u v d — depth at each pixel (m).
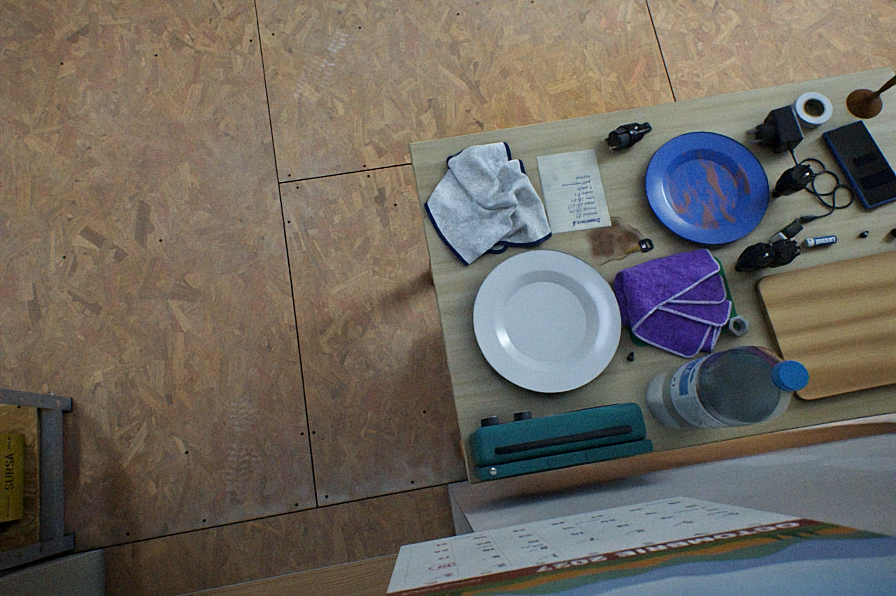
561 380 1.000
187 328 1.795
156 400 1.745
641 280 1.023
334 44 2.025
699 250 1.069
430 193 1.106
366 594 1.627
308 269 1.840
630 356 1.027
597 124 1.141
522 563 0.458
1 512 1.511
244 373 1.764
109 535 1.659
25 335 1.787
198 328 1.795
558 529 0.585
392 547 1.655
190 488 1.689
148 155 1.925
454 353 1.036
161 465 1.703
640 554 0.421
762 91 1.159
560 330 1.035
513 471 0.861
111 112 1.960
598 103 1.980
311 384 1.758
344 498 1.684
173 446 1.715
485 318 1.024
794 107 1.135
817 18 2.057
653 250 1.083
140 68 1.998
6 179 1.902
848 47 2.031
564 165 1.120
